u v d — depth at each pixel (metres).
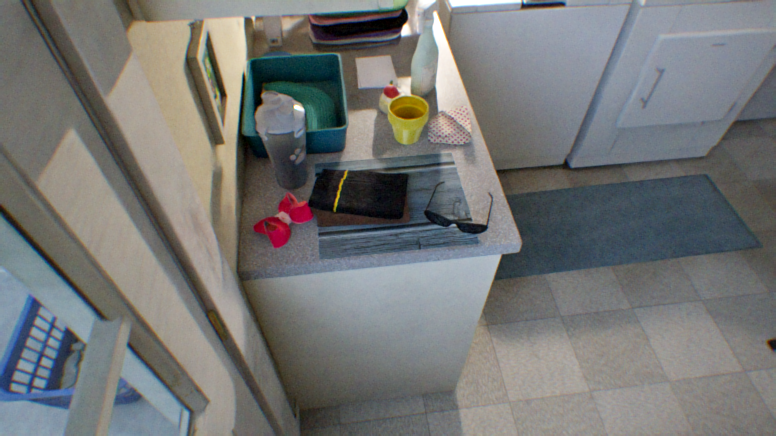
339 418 1.713
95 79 0.451
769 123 2.750
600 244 2.197
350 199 1.108
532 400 1.761
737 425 1.716
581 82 2.070
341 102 1.311
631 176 2.475
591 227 2.258
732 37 1.908
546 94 2.096
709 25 1.897
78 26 0.428
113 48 0.494
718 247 2.195
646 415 1.733
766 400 1.772
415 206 1.139
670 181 2.449
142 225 0.568
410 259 1.072
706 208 2.339
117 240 0.502
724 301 2.027
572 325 1.950
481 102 2.083
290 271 1.047
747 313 1.994
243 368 0.980
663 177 2.474
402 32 1.615
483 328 1.937
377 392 1.695
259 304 1.136
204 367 0.749
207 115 0.896
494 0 1.757
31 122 0.378
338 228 1.095
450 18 1.771
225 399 0.850
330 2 0.611
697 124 2.320
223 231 0.946
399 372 1.578
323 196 1.112
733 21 1.897
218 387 0.814
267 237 1.078
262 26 1.628
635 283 2.077
